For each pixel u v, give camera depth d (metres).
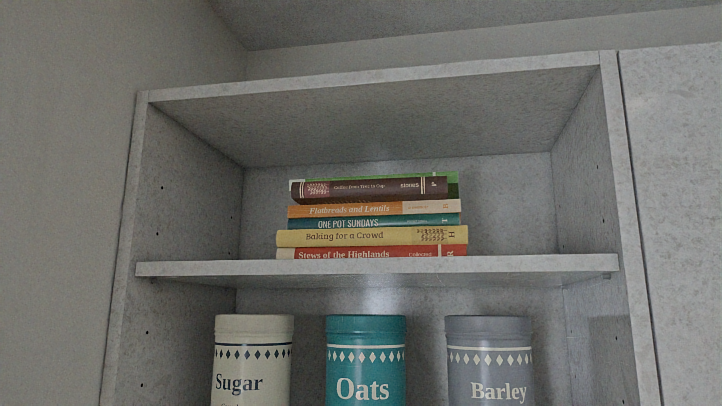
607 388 0.552
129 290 0.584
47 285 0.493
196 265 0.581
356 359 0.591
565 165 0.713
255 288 0.864
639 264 0.479
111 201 0.591
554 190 0.797
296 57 0.988
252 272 0.566
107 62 0.593
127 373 0.575
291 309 0.843
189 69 0.782
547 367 0.747
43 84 0.498
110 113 0.595
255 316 0.630
